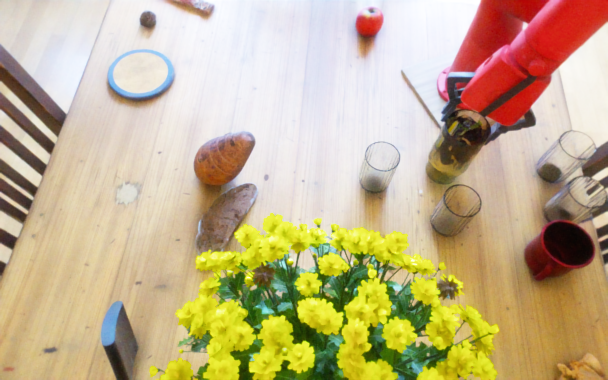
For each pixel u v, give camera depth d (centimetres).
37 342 78.0
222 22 113.1
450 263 87.0
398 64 109.2
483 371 44.5
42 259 84.4
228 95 103.1
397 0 119.0
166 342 78.6
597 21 61.4
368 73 107.7
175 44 109.3
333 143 98.4
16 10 215.4
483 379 44.0
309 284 44.1
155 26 111.5
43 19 213.9
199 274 84.1
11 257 84.4
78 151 94.9
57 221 87.8
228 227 87.2
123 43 108.7
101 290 82.2
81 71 201.4
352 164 96.2
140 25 111.5
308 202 91.7
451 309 45.1
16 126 187.3
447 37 113.7
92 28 212.9
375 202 92.3
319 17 115.3
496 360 79.5
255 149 96.9
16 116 89.0
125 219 88.5
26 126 91.5
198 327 44.7
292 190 92.8
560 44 64.6
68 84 197.9
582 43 64.8
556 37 64.2
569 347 81.0
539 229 91.0
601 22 61.7
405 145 98.9
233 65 107.1
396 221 90.6
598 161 104.3
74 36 210.2
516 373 78.7
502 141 100.2
